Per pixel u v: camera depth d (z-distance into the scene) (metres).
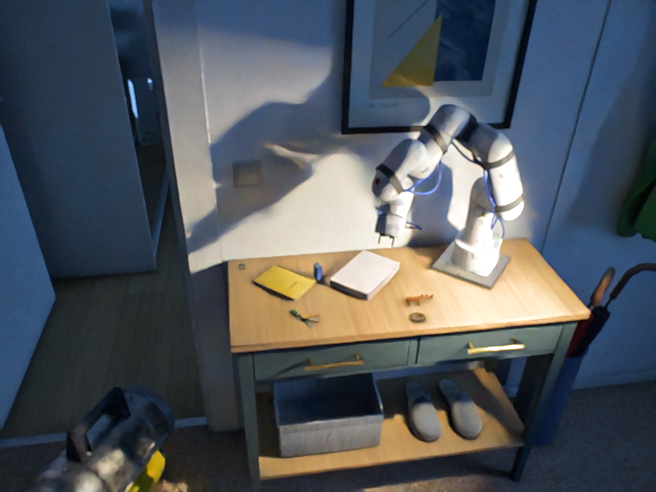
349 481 1.960
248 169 1.561
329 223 1.712
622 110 1.659
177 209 1.603
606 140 1.708
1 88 2.386
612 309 2.125
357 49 1.426
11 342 2.244
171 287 2.889
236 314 1.487
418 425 1.849
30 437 2.088
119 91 2.470
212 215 1.616
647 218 1.726
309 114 1.512
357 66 1.450
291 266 1.680
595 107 1.639
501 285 1.617
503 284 1.622
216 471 1.985
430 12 1.405
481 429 1.872
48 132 2.518
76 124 2.519
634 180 1.808
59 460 1.600
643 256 1.999
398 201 1.404
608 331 2.190
